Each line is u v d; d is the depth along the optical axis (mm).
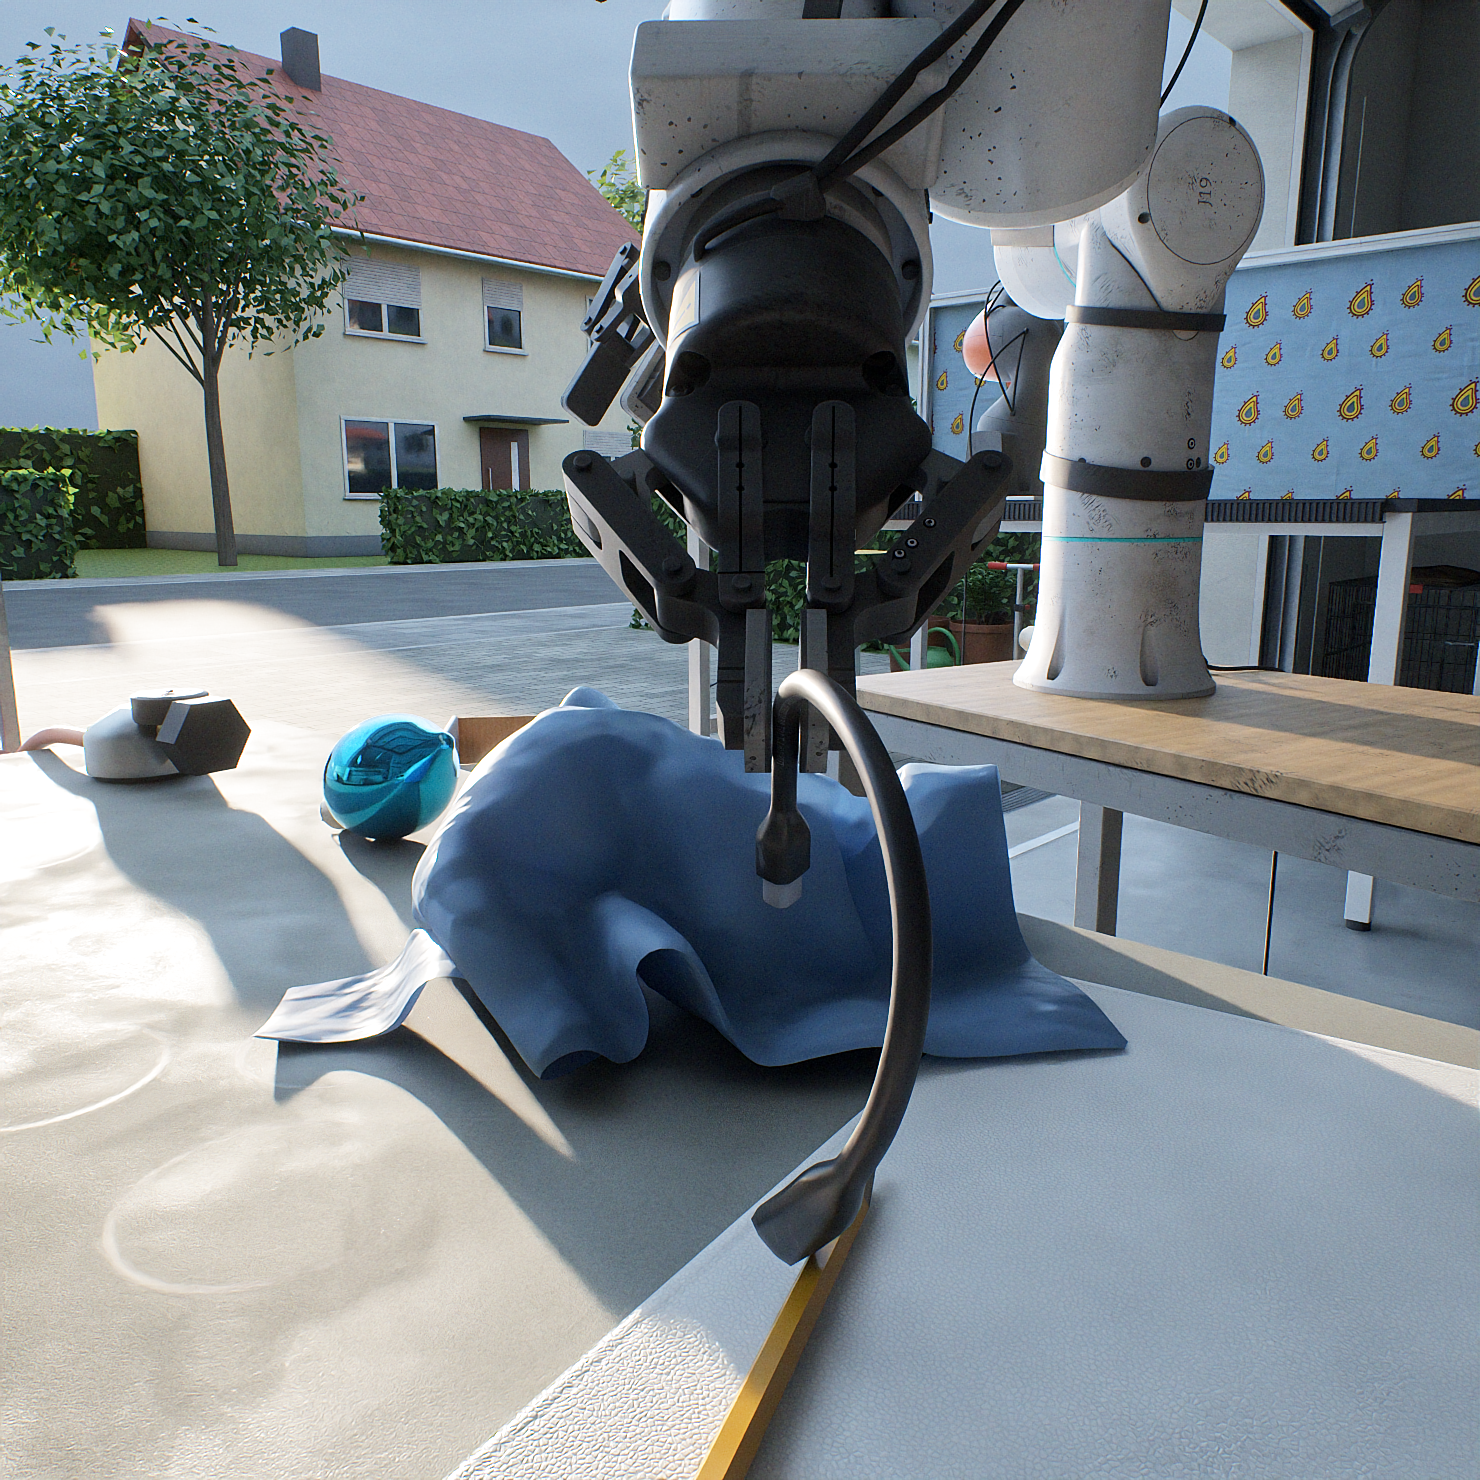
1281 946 2324
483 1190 270
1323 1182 269
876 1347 216
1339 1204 261
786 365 344
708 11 422
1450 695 920
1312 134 3651
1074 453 908
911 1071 199
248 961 406
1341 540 4411
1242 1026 349
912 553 306
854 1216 216
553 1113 304
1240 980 389
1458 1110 301
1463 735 761
